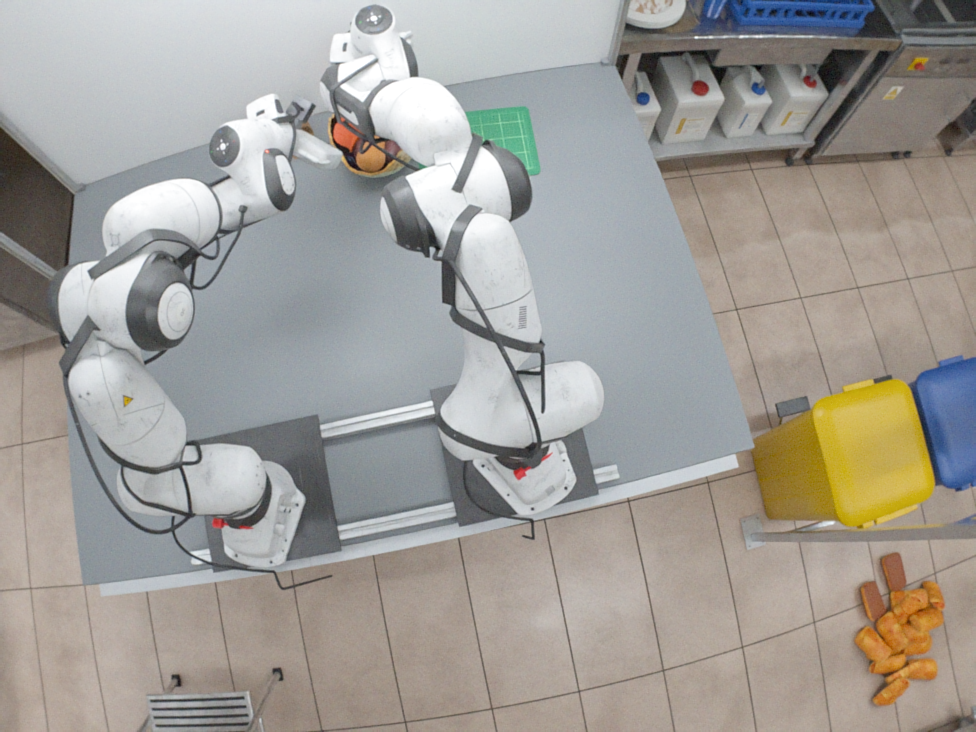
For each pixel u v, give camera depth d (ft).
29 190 6.436
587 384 2.832
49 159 4.274
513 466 3.570
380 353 4.316
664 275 4.459
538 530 6.740
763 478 6.620
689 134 7.198
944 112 6.607
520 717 6.164
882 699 5.869
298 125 3.486
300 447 4.019
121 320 2.051
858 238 7.720
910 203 7.899
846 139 7.146
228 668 6.300
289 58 4.199
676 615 6.447
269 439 4.034
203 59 3.928
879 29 5.301
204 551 3.843
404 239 2.602
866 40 5.225
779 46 5.300
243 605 6.511
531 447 2.994
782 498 6.165
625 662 6.315
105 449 2.358
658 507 6.787
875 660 5.969
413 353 4.314
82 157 4.439
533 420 2.332
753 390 7.144
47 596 6.470
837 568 6.524
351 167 4.479
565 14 4.385
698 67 6.651
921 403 5.191
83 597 6.485
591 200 4.636
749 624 6.387
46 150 4.181
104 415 2.129
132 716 6.084
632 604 6.494
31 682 6.144
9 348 7.414
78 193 4.773
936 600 5.956
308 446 4.020
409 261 4.507
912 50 5.329
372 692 6.250
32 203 6.498
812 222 7.781
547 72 4.998
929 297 7.475
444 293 2.595
